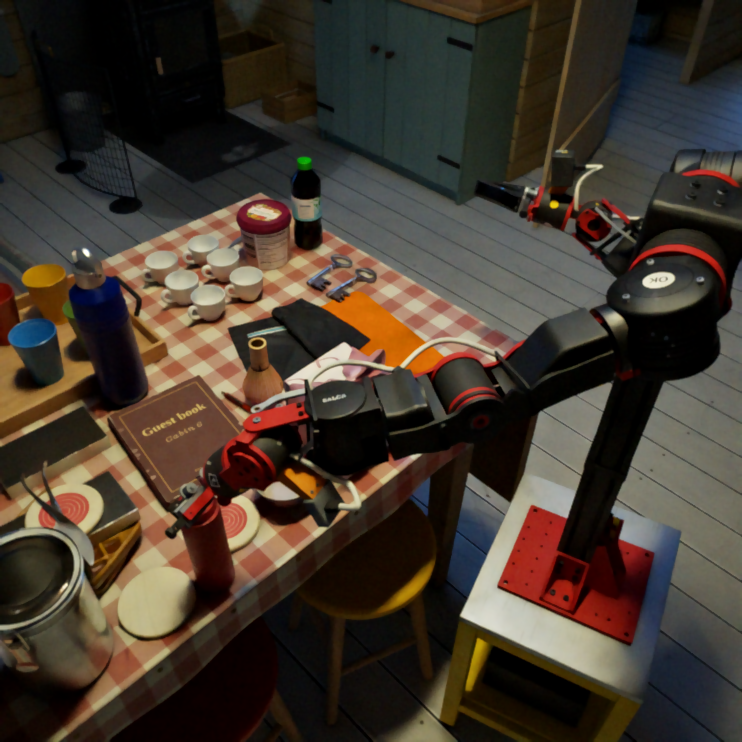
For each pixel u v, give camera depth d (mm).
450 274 2816
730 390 2355
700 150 924
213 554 908
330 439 704
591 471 1113
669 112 3993
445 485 1516
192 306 1353
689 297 686
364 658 1490
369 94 3249
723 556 1890
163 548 1018
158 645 913
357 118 3383
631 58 4609
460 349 1344
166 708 1146
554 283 2782
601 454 1082
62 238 2966
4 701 859
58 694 850
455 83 2870
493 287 2757
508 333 2554
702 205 781
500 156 3248
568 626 1235
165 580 969
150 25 3215
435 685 1629
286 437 717
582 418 2252
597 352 713
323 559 1082
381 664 1667
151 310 1417
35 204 3163
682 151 934
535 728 1420
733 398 2328
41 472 1087
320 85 3460
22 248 2907
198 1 3321
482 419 721
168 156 3510
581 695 1369
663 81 4329
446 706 1495
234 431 1154
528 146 3332
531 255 2923
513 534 1372
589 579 1264
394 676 1645
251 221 1456
